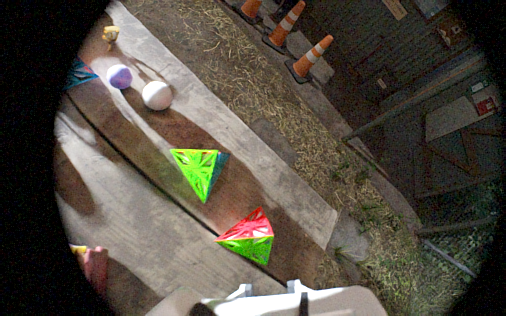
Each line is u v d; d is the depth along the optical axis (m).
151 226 0.249
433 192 2.288
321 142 1.798
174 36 1.309
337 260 1.427
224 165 0.338
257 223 0.300
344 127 2.087
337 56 2.614
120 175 0.248
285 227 0.363
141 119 0.286
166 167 0.286
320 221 0.414
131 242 0.230
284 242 0.351
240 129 0.381
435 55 2.179
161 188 0.276
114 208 0.231
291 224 0.372
